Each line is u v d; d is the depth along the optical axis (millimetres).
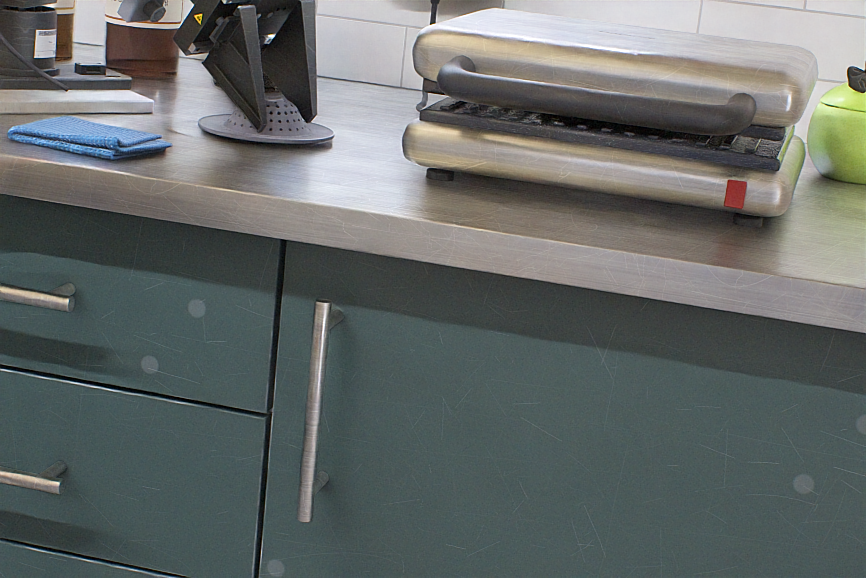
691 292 1152
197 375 1305
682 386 1210
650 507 1236
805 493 1204
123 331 1313
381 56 1803
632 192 1279
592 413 1231
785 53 1354
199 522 1333
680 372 1208
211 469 1320
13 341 1339
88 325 1319
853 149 1489
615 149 1282
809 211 1365
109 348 1319
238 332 1288
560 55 1270
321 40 1816
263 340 1284
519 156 1292
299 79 1447
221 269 1280
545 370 1233
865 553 1203
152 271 1295
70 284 1312
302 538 1313
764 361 1191
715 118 1189
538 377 1236
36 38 1478
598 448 1236
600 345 1218
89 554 1364
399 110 1657
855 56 1681
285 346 1281
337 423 1284
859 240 1273
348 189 1265
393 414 1271
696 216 1299
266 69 1466
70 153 1289
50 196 1258
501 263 1182
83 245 1305
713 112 1189
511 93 1219
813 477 1200
